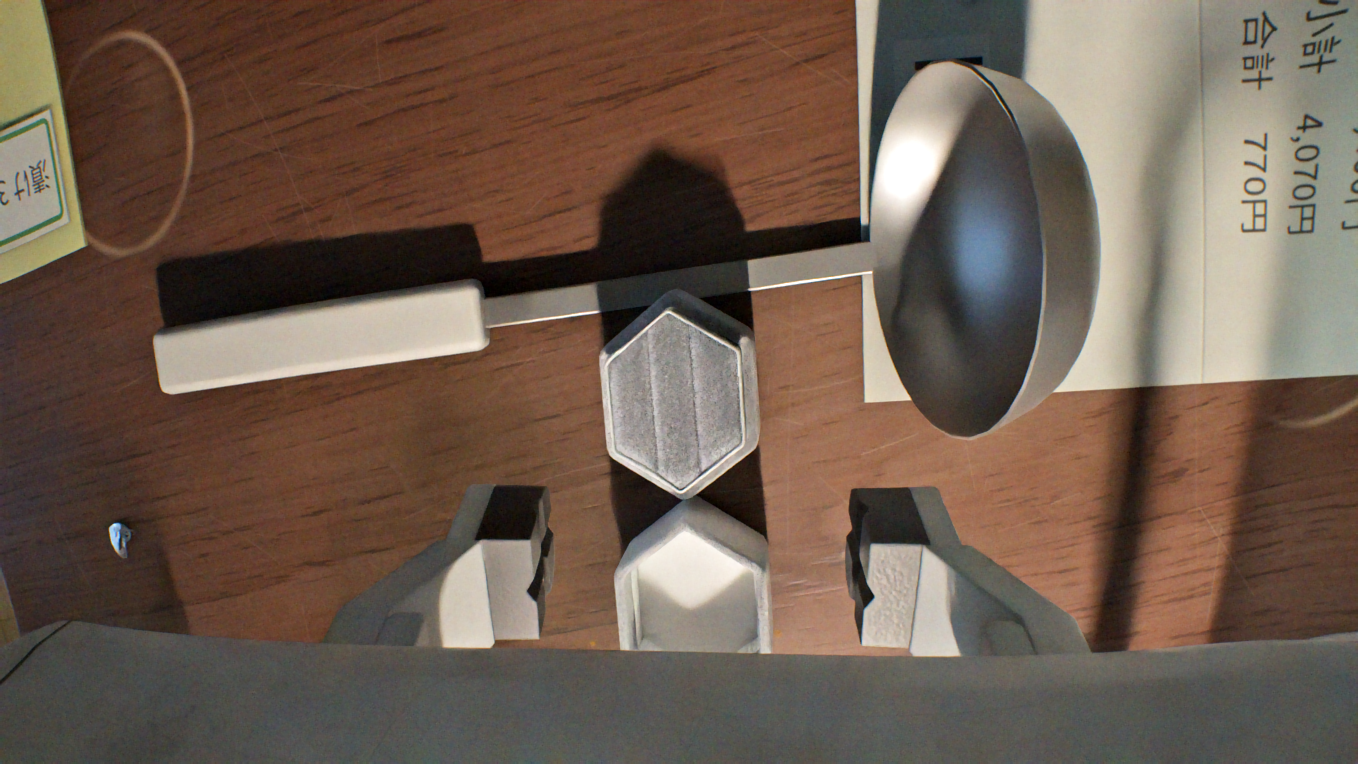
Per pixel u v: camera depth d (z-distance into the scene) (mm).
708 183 237
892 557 125
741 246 238
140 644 97
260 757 83
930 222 226
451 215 250
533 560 131
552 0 235
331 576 275
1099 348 227
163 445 277
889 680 89
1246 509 228
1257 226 214
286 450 270
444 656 95
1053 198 156
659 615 250
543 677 91
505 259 249
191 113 257
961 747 81
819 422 243
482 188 247
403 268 254
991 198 212
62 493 288
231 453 274
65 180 266
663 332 220
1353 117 207
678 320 220
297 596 279
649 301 240
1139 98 215
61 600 297
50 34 260
